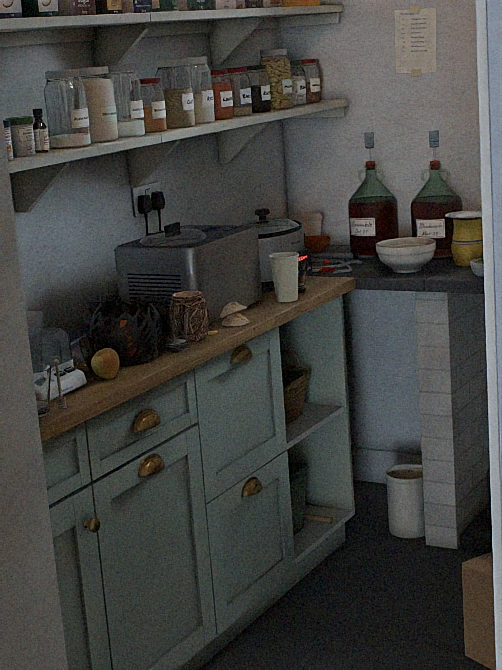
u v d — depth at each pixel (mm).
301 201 4614
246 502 3501
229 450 3405
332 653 3459
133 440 3006
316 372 4090
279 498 3663
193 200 4082
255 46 4377
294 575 3896
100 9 3319
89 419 2837
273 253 3806
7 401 1801
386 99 4355
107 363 2944
